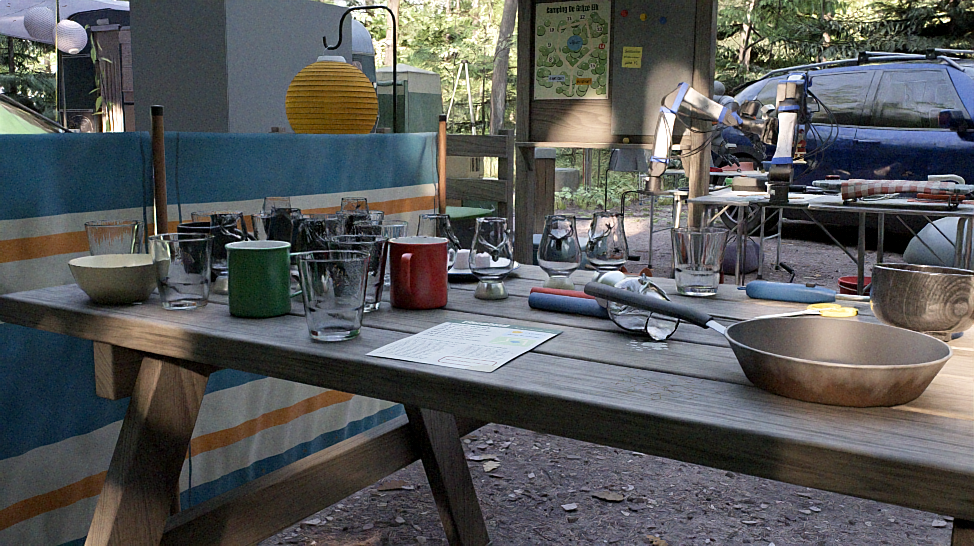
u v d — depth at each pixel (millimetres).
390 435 1731
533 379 881
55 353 1635
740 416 773
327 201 2223
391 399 933
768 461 733
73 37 7711
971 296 1016
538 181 8370
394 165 2453
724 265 6236
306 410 2234
